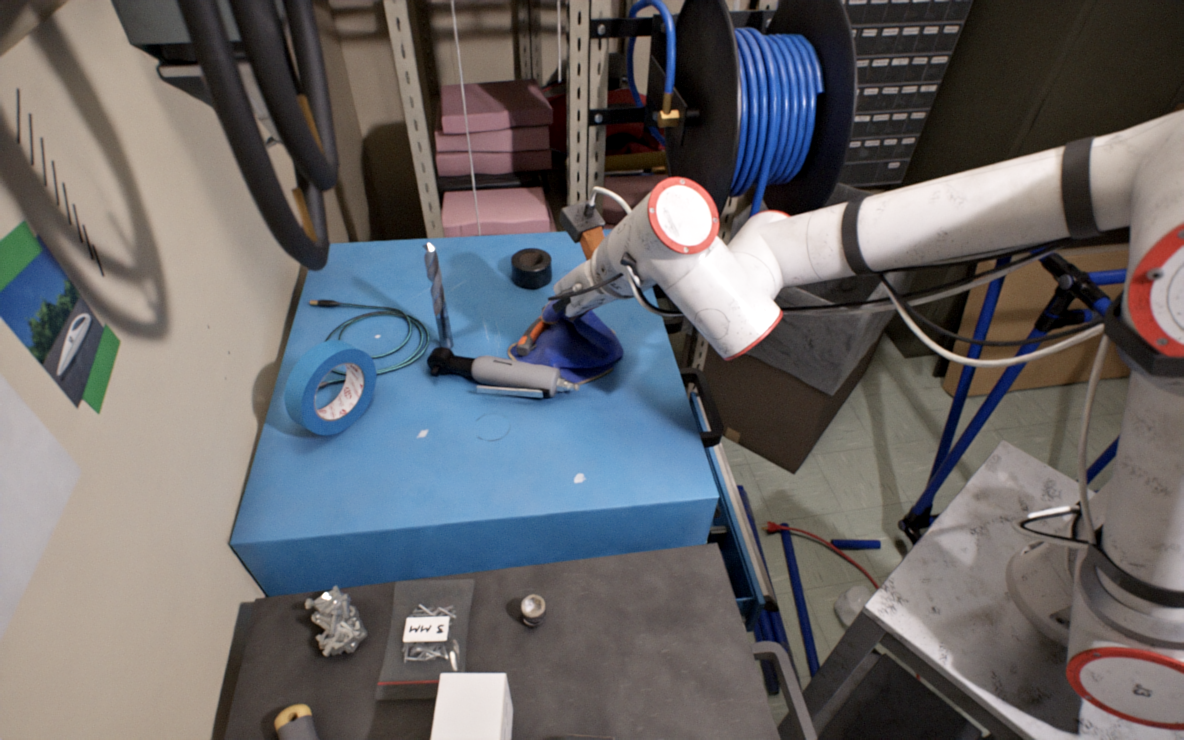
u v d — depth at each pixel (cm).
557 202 151.5
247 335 88.7
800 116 90.1
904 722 128.7
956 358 60.2
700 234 64.5
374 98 197.3
